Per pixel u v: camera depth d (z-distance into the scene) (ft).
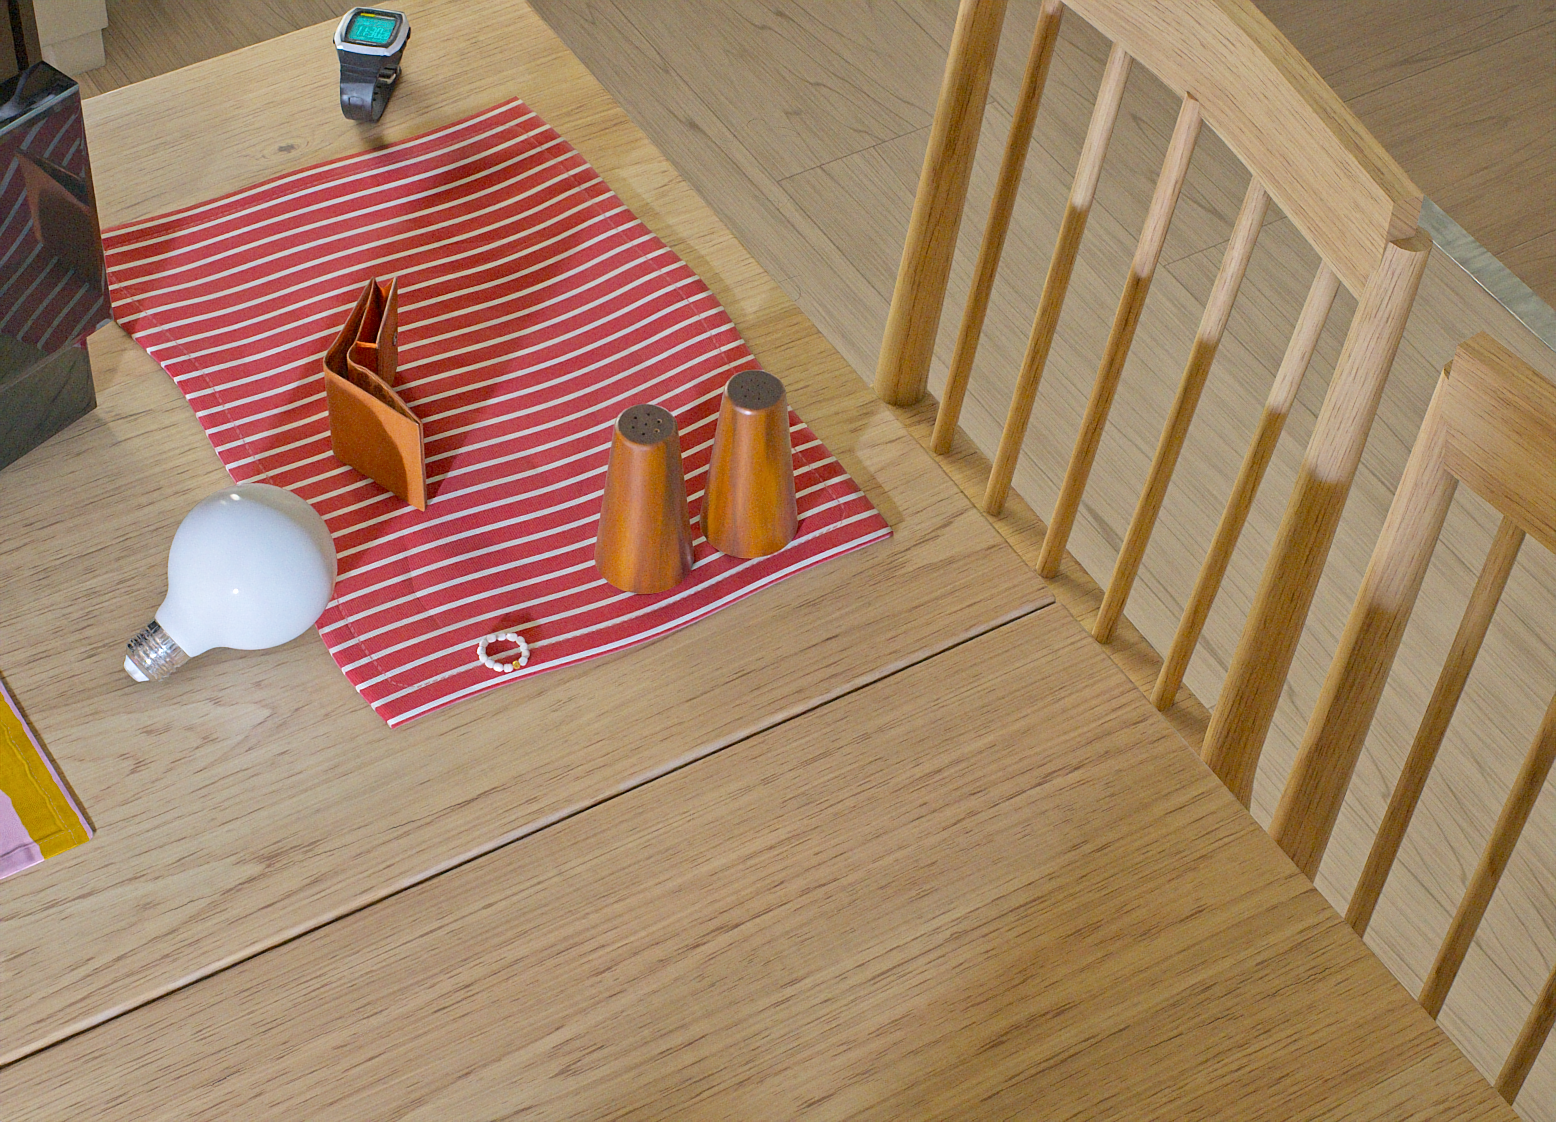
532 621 5.213
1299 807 5.850
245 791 4.963
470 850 4.901
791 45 10.276
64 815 4.914
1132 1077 4.658
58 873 4.843
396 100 6.129
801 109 10.056
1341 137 5.487
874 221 9.701
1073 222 6.297
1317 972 4.799
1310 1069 4.679
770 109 10.050
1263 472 6.006
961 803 4.997
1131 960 4.802
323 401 5.551
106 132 6.034
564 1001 4.715
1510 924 7.963
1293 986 4.780
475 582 5.272
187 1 10.322
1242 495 6.037
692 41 10.272
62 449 5.457
